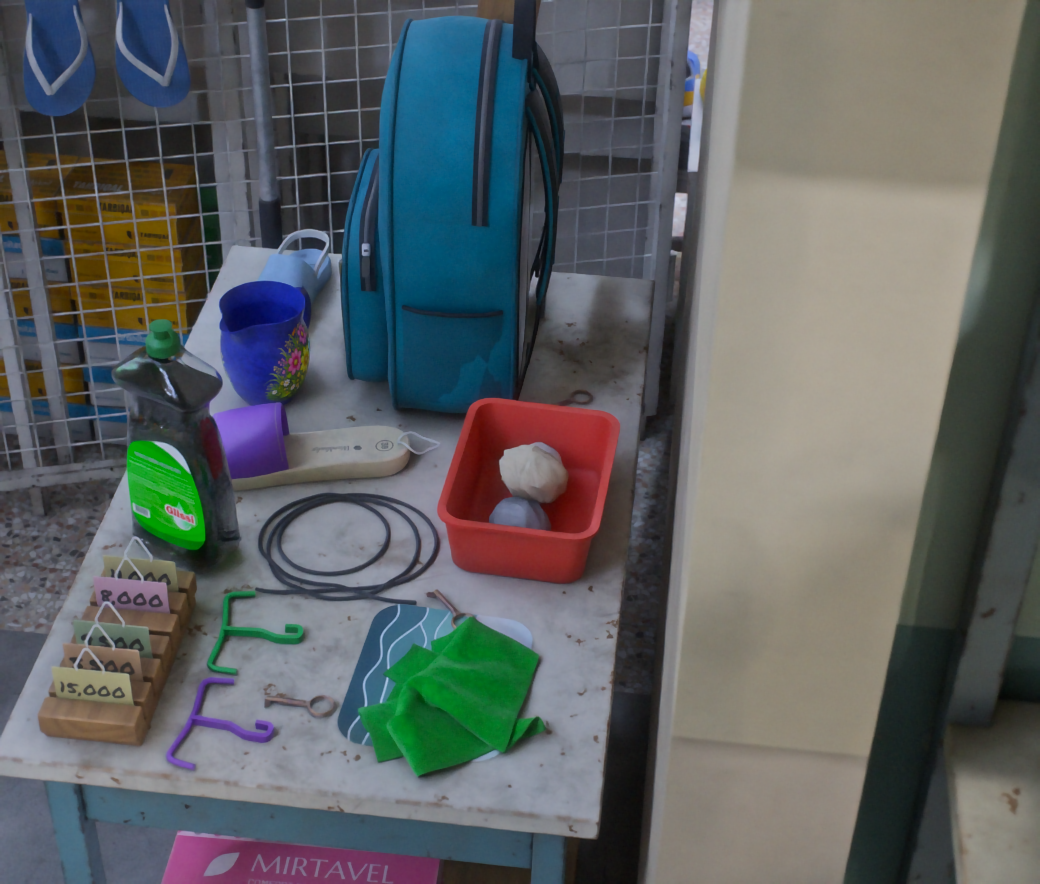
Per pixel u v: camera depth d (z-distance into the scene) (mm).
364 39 2822
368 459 1883
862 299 878
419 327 1874
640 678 2731
